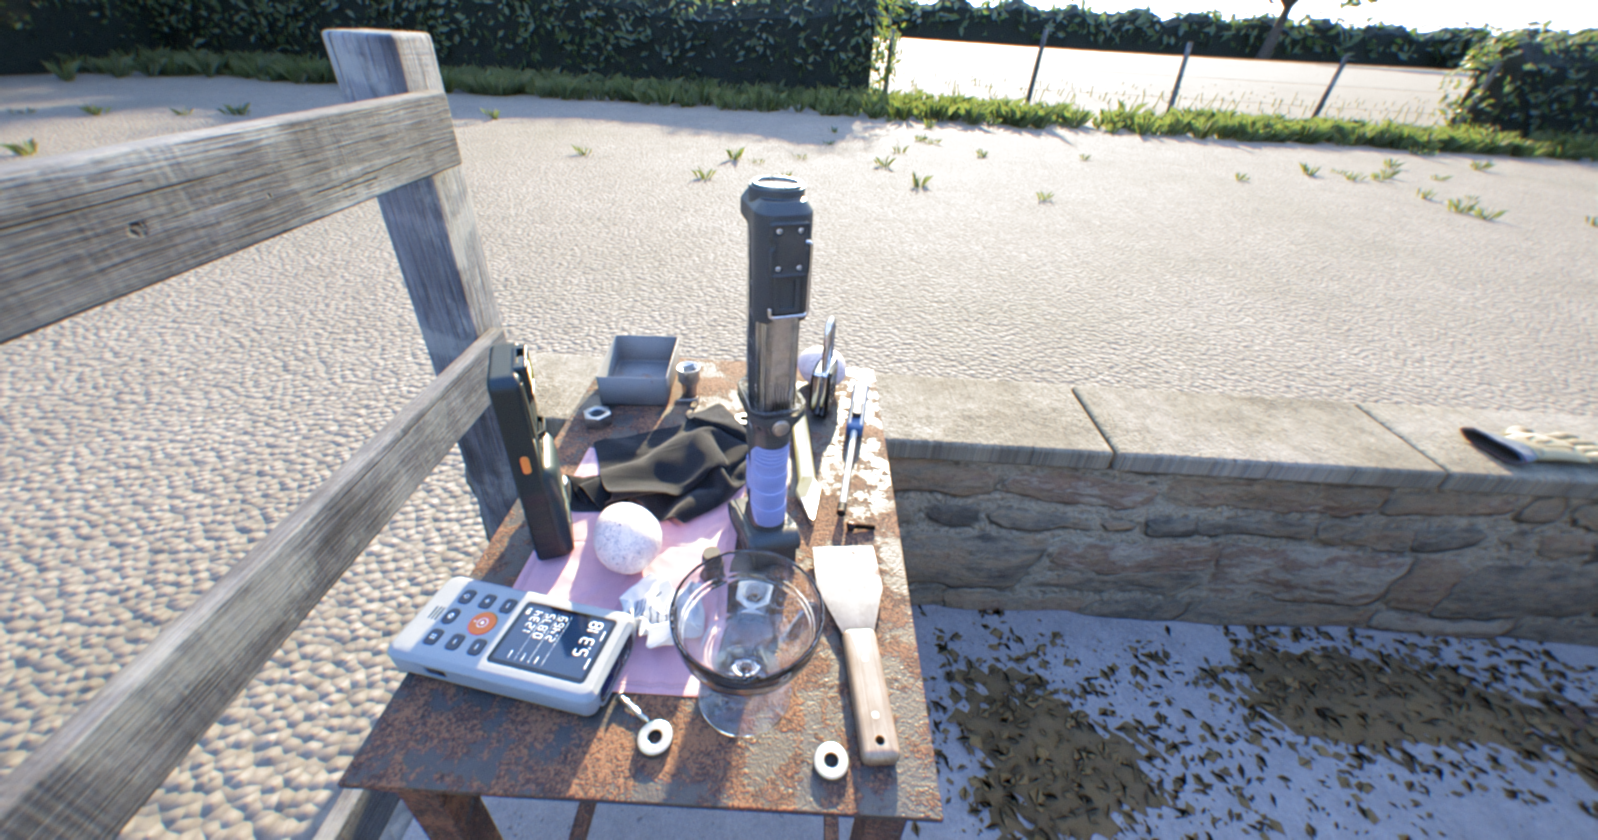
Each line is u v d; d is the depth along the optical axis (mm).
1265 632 1355
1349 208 5196
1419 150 8310
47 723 1065
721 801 389
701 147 6021
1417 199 5685
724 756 413
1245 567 1280
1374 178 6457
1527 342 2884
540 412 1099
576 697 413
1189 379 2385
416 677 449
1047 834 985
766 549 530
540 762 403
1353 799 1064
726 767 407
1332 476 1098
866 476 677
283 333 2316
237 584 540
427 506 1569
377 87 757
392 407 1938
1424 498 1158
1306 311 3077
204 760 1027
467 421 899
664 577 540
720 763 409
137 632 1223
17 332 376
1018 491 1179
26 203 377
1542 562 1250
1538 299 3425
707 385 825
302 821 959
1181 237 4135
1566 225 5076
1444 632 1357
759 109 8516
